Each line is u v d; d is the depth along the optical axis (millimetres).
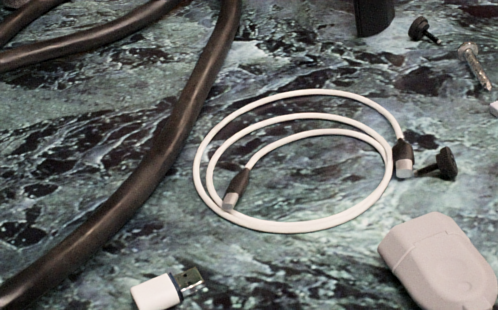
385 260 388
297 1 644
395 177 454
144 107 555
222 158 494
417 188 444
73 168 511
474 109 493
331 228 430
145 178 467
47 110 573
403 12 603
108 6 695
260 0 655
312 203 448
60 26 680
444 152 438
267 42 599
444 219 391
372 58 558
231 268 418
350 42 580
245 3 655
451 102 502
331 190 454
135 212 467
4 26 665
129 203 452
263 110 528
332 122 506
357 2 567
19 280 393
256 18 632
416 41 567
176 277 408
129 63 607
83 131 544
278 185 466
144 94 568
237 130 515
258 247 428
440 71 532
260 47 594
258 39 604
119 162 508
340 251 415
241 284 408
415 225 389
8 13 722
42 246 456
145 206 470
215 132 514
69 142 536
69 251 413
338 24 603
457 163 455
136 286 402
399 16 599
